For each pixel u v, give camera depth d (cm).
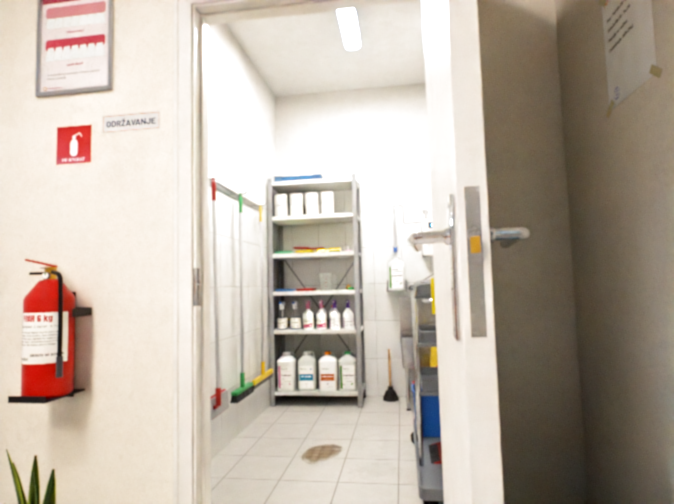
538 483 137.0
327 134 405.6
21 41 175.7
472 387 56.3
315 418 322.1
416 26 308.6
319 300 364.3
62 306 149.1
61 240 166.9
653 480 98.3
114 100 167.8
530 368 139.7
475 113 58.6
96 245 164.6
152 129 164.6
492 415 55.6
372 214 393.8
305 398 380.9
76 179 167.8
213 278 262.7
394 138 396.4
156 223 161.7
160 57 166.3
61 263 166.2
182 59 163.6
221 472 231.4
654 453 97.5
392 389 367.3
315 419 319.6
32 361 145.4
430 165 138.8
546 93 144.9
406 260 386.6
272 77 377.5
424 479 191.1
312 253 362.6
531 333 140.4
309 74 373.9
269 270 366.5
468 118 58.7
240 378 286.5
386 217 391.8
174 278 157.5
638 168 99.6
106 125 167.4
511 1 148.7
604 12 112.5
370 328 386.9
